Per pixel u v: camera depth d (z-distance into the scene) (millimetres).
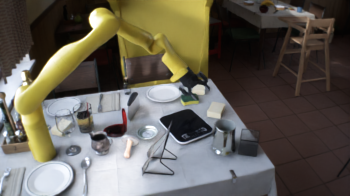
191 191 998
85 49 955
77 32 2836
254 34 3465
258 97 2997
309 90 3108
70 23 3080
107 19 937
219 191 1031
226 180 1015
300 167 2044
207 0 2045
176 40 2311
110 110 1434
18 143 1122
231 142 1103
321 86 3190
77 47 941
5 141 1150
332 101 2878
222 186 1024
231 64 3521
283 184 1909
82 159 1115
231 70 3613
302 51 2822
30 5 2106
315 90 3106
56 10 3121
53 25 2923
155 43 1213
